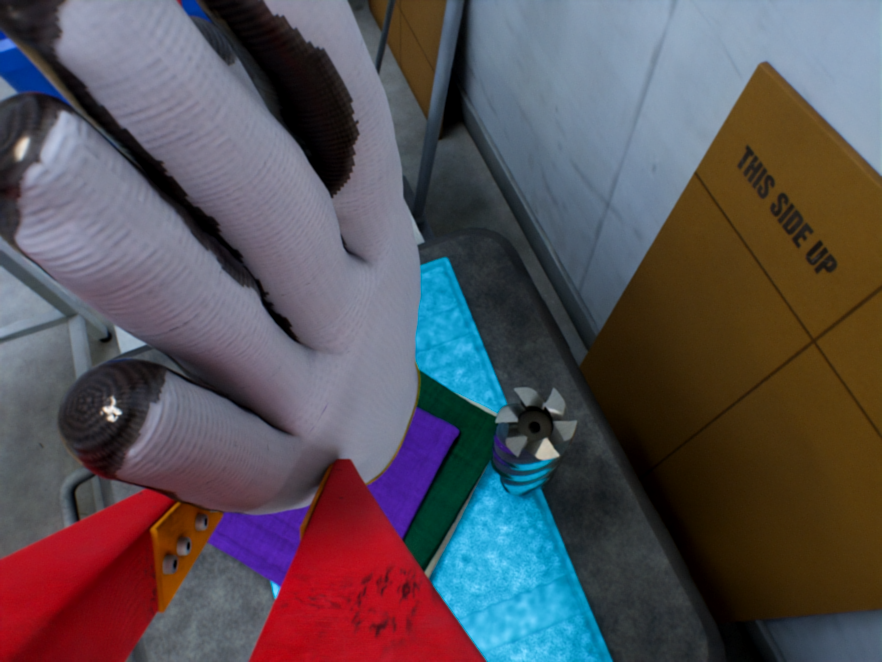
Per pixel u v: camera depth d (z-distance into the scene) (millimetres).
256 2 79
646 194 900
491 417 560
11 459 1274
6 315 1399
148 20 66
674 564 540
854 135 543
